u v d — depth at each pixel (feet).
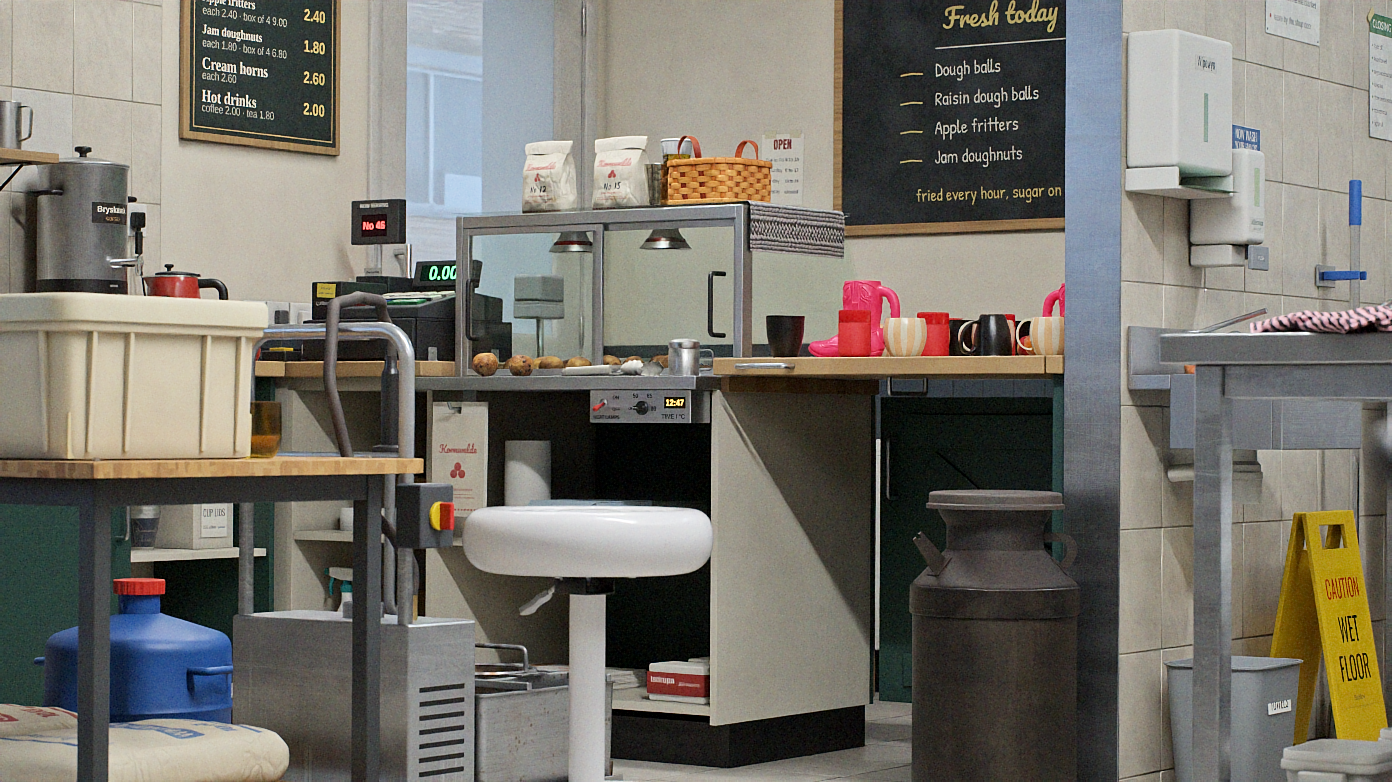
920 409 23.347
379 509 14.826
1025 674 19.128
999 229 27.512
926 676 19.377
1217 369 13.040
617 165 23.424
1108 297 19.968
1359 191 22.523
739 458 22.103
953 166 27.819
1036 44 27.330
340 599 24.761
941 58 27.905
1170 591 20.568
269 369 24.019
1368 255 23.432
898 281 28.198
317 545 24.531
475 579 23.876
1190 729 19.971
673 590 24.705
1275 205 21.991
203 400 13.992
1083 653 20.048
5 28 23.682
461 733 15.586
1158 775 20.419
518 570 13.940
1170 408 19.823
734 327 22.252
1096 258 20.022
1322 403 19.885
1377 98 23.554
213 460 13.833
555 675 16.643
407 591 15.281
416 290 24.918
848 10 28.500
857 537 23.455
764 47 29.100
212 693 16.777
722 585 21.922
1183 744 20.005
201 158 25.475
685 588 24.636
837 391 23.078
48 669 16.773
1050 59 27.245
